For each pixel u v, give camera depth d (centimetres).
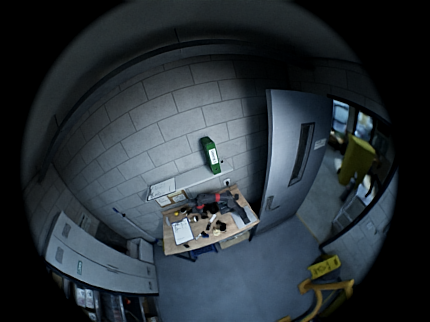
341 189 138.1
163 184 105.9
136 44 19.9
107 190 95.1
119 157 83.4
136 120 73.0
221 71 68.9
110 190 96.6
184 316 58.8
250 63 67.0
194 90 74.2
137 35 13.8
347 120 148.3
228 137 106.5
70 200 65.4
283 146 61.1
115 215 118.0
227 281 109.5
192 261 142.1
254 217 105.3
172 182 104.9
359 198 47.3
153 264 146.0
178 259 154.0
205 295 93.9
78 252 30.4
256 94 87.3
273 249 130.4
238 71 71.0
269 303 56.9
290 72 70.1
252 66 69.1
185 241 102.4
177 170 110.5
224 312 63.1
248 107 93.7
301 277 69.0
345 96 25.1
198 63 60.9
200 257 152.8
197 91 75.3
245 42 29.9
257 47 32.1
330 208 128.4
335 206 123.2
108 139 70.7
